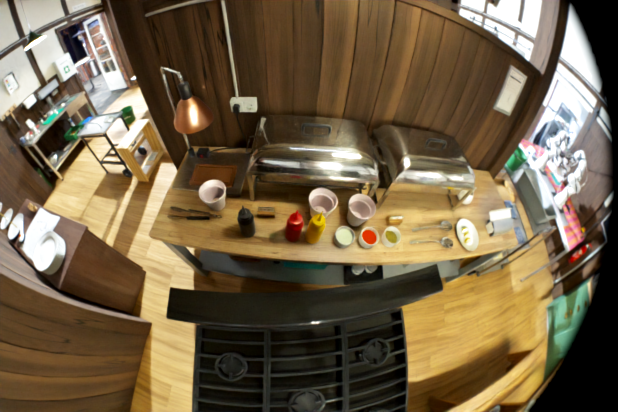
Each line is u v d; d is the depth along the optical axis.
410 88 0.813
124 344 0.973
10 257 0.620
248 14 0.742
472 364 0.519
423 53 0.653
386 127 0.891
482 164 0.959
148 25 0.810
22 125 2.028
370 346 0.478
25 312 0.385
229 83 1.036
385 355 0.434
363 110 0.993
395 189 0.824
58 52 2.388
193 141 1.417
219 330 0.610
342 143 0.804
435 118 0.878
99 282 1.081
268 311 0.419
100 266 1.113
